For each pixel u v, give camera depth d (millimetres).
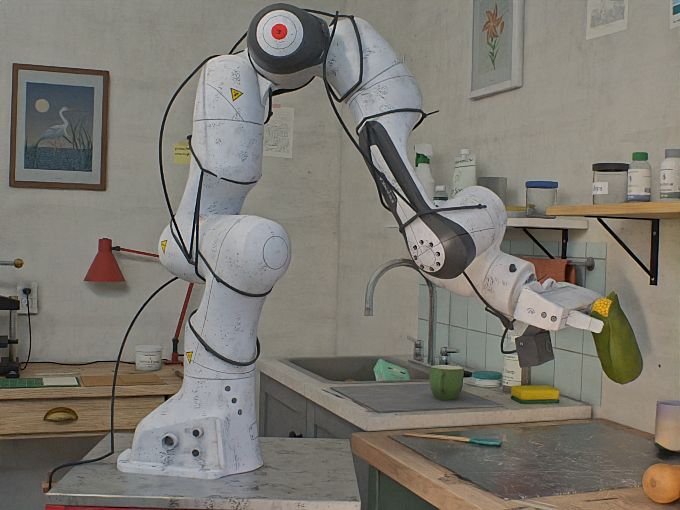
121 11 3249
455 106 2645
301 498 1193
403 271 2976
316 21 1283
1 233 3125
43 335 3185
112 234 3262
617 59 1928
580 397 2031
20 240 3149
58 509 1175
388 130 1286
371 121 1298
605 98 1967
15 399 2658
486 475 1420
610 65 1951
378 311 3171
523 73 2291
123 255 3278
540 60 2217
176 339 3260
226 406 1313
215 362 1311
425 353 2799
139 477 1271
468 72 2522
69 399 2714
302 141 3510
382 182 1299
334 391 2078
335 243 3571
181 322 3268
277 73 1293
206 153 1313
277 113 3470
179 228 1353
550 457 1550
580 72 2057
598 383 1967
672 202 1461
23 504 3175
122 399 2771
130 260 3288
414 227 1275
